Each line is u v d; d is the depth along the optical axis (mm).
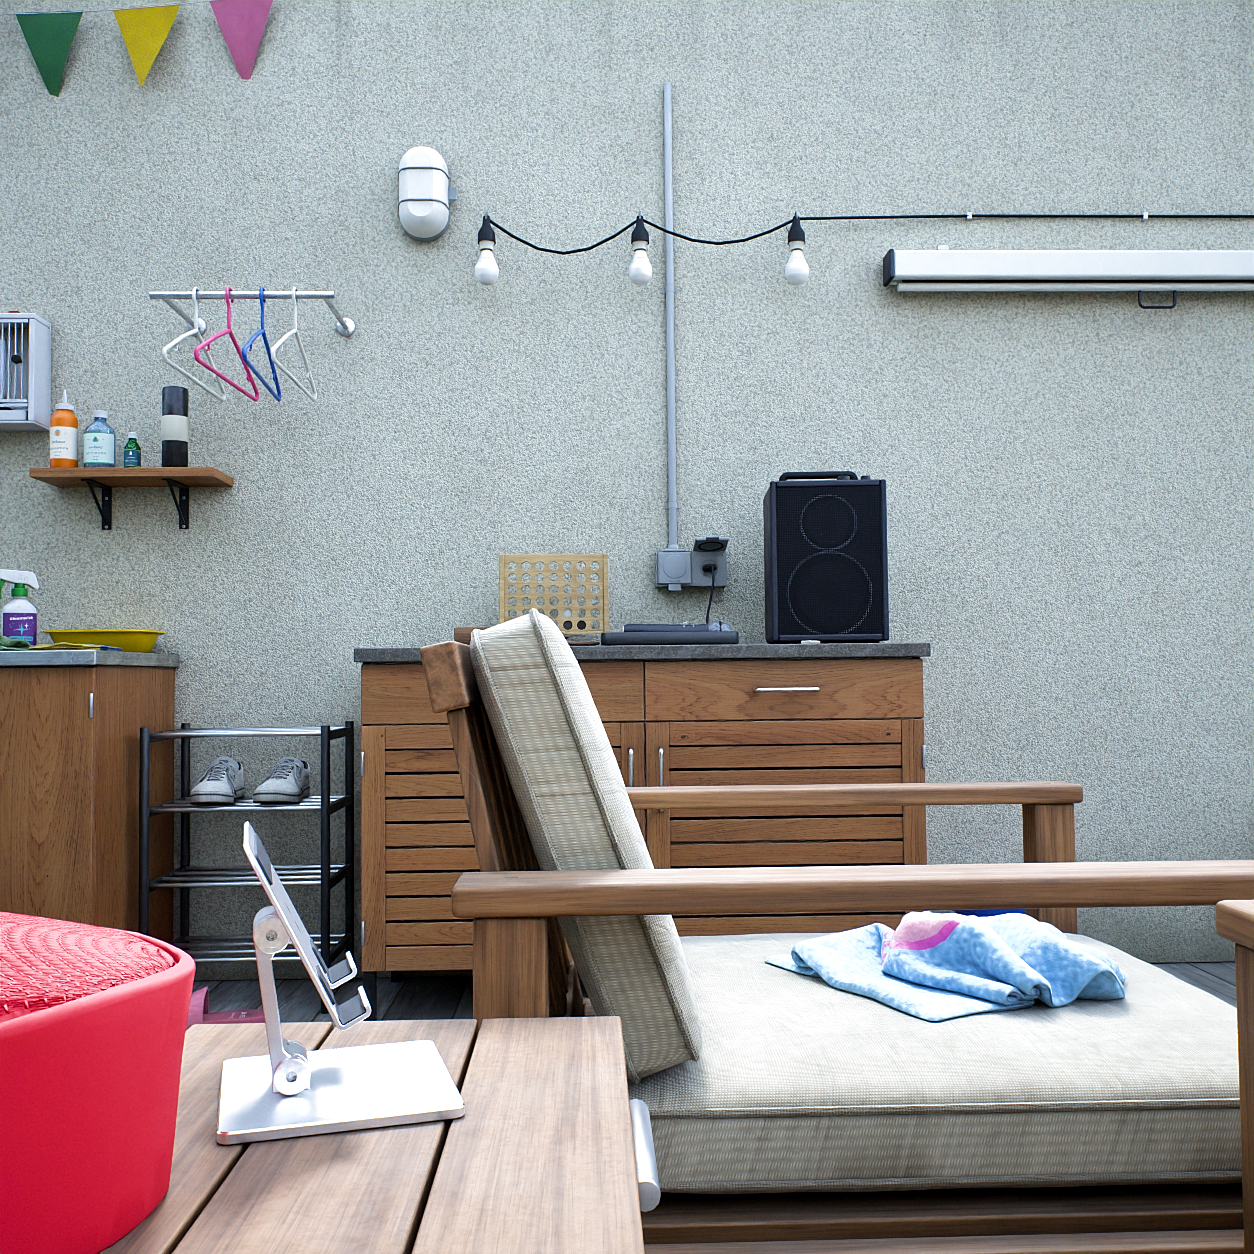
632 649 2591
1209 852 3093
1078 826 3085
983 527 3111
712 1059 1059
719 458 3097
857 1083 1008
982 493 3114
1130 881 922
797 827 2610
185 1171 583
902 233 3137
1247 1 3193
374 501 3064
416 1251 499
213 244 3079
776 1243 945
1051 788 1658
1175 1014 1183
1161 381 3142
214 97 3096
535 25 3130
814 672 2622
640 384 3098
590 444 3088
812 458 3104
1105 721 3099
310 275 3084
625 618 3071
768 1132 985
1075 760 3092
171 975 528
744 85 3141
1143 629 3112
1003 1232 976
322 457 3065
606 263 3109
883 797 1650
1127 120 3169
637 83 3132
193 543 3045
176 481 2955
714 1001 1241
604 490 3084
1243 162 3174
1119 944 3075
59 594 3029
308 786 2945
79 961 516
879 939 1390
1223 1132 997
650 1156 650
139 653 2755
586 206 3114
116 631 2836
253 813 3021
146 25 3059
